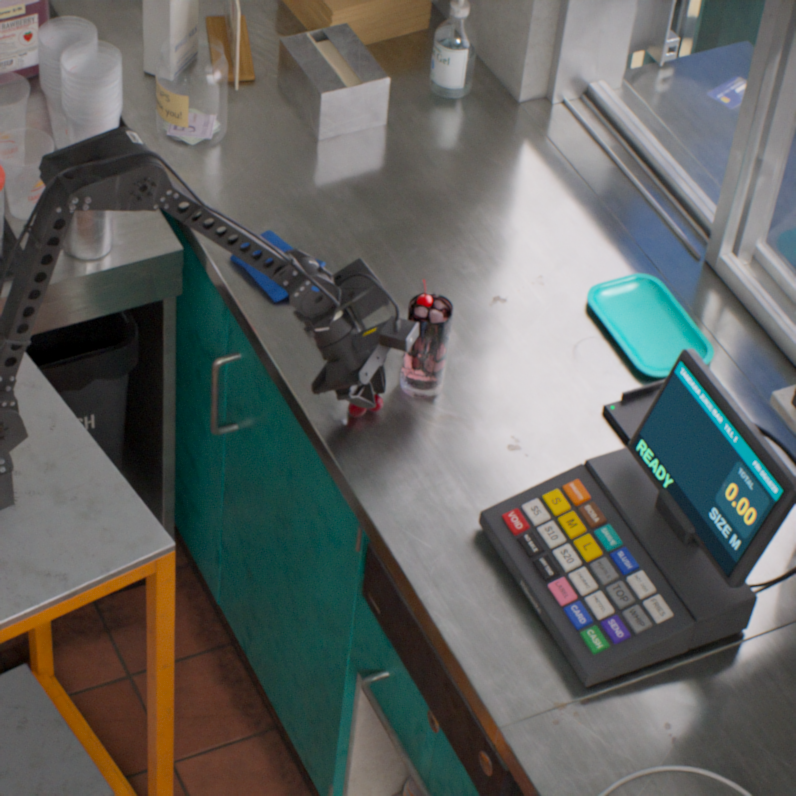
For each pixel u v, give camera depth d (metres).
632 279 3.084
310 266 2.760
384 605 2.814
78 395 3.449
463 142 3.331
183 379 3.528
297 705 3.413
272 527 3.273
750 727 2.532
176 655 3.769
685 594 2.588
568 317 3.045
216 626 3.811
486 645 2.625
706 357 2.966
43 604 2.643
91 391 3.454
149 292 3.227
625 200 3.231
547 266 3.123
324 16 3.466
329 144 3.327
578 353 2.992
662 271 3.115
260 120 3.371
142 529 2.726
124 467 3.854
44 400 2.891
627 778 2.476
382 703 2.993
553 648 2.621
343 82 3.286
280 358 2.987
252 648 3.580
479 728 2.597
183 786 3.573
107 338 3.558
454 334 3.020
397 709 2.936
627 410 2.895
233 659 3.759
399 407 2.918
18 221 3.229
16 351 2.591
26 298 2.535
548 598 2.635
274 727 3.654
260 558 3.384
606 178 3.268
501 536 2.710
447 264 3.126
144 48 3.422
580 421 2.897
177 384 3.573
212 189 3.250
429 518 2.774
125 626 3.816
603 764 2.497
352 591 2.984
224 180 3.265
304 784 3.570
